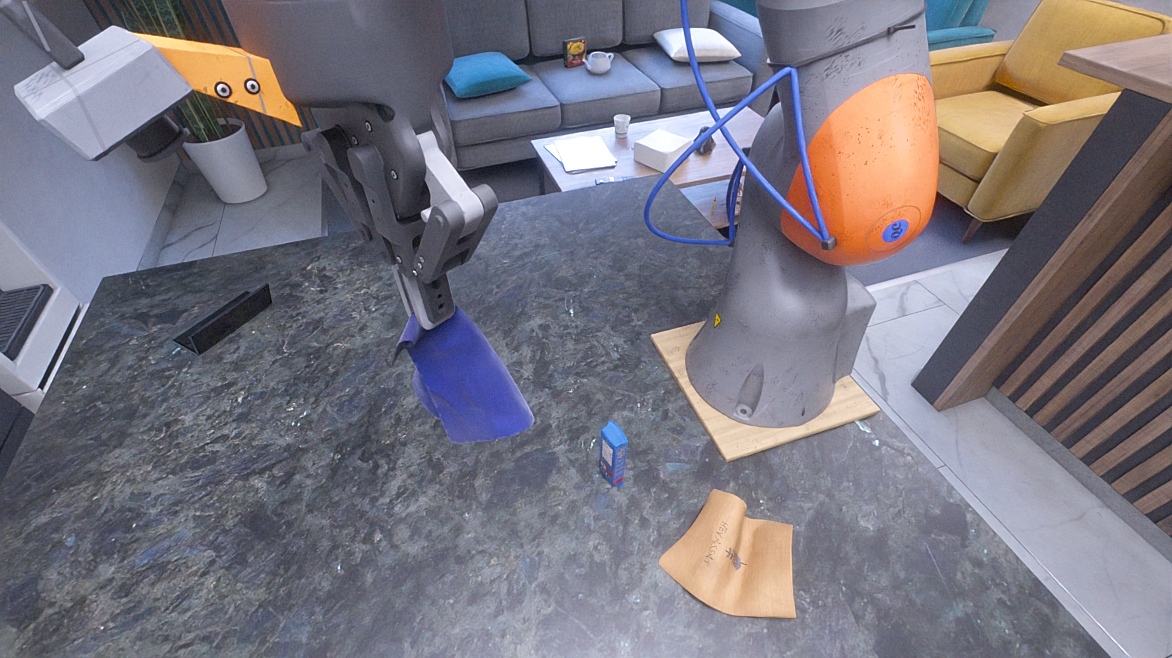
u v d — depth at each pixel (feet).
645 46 10.543
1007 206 7.299
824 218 1.720
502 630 1.984
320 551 2.207
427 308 0.899
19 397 3.615
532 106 8.419
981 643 1.928
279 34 0.537
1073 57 3.876
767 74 9.317
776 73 1.526
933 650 1.915
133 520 2.318
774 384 2.425
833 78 1.480
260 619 2.025
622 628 1.982
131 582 2.130
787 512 2.296
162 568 2.168
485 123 8.288
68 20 7.381
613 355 2.968
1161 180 3.875
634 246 3.698
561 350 3.002
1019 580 2.081
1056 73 7.517
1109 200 3.885
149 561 2.189
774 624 1.984
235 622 2.018
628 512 2.307
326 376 2.891
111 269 6.884
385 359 2.974
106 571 2.163
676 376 2.808
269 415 2.710
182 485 2.435
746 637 1.954
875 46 1.421
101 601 2.080
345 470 2.477
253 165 8.978
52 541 2.256
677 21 9.894
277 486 2.423
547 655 1.923
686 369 2.814
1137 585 4.507
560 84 8.910
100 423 2.691
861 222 1.662
